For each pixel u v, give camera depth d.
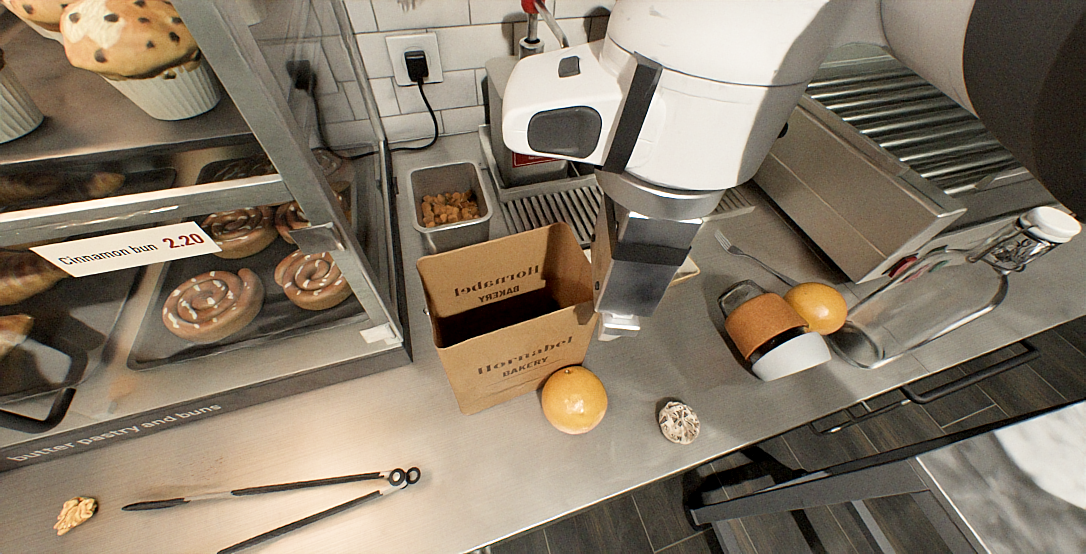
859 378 0.501
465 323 0.475
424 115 0.754
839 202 0.576
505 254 0.398
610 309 0.249
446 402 0.457
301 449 0.419
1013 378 1.532
